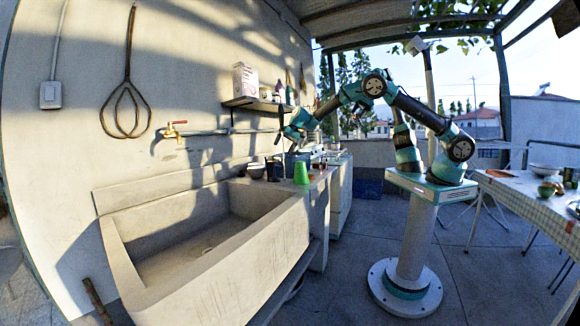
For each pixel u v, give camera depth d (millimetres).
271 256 447
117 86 514
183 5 698
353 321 705
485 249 824
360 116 835
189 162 813
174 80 722
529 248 534
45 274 259
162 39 643
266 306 617
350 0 1524
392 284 797
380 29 2053
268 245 434
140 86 592
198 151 857
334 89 2706
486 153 1089
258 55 1261
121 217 487
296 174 785
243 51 1115
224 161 1009
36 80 267
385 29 2022
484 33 1198
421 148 2163
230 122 1044
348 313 765
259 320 546
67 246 349
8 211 1441
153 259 535
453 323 459
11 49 167
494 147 930
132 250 505
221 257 306
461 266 799
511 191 478
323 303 872
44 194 308
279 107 798
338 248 1418
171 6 645
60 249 326
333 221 1484
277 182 845
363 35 2283
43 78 286
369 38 2353
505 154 1296
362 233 1590
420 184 654
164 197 698
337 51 2574
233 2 994
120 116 536
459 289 638
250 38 1171
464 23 1339
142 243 542
